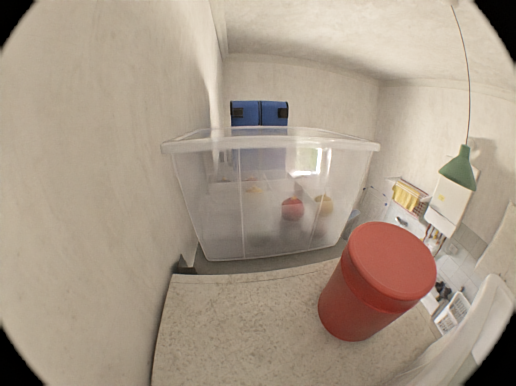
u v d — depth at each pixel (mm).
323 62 1461
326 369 89
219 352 119
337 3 412
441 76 586
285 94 1688
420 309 111
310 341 128
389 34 505
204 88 607
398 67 932
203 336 136
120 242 129
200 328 146
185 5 214
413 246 110
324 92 1703
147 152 202
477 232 448
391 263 101
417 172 1320
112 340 63
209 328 148
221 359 111
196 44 395
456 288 517
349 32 689
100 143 105
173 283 207
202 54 502
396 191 1492
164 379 71
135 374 58
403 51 616
